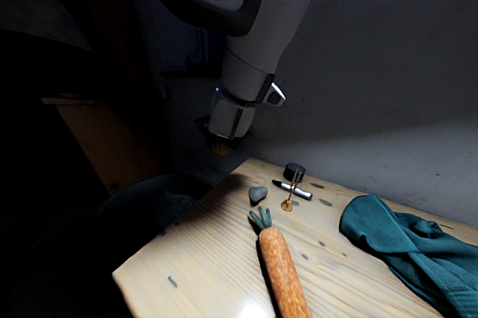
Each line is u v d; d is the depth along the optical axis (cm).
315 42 37.6
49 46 60.3
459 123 30.0
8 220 77.6
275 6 10.9
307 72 41.3
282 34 12.9
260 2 10.6
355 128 40.3
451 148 32.0
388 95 34.1
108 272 59.4
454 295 16.3
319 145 47.5
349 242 26.3
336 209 34.9
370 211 29.3
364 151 41.3
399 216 33.2
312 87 42.0
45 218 80.6
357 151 42.2
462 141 30.7
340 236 27.4
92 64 120.6
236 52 14.3
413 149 35.4
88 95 63.9
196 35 89.7
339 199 39.1
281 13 11.3
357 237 24.5
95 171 72.8
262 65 14.9
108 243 61.2
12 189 99.8
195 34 89.4
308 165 52.6
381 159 39.8
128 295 16.6
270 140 57.3
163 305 16.1
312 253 23.6
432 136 32.8
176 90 77.6
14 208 85.0
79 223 79.9
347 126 41.1
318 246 24.9
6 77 239.5
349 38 33.9
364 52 33.5
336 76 38.0
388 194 42.2
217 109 21.4
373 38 31.9
